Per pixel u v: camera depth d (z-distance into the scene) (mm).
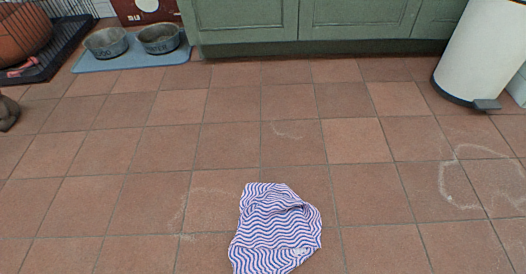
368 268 586
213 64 1069
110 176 750
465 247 607
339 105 903
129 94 970
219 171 751
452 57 831
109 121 887
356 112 881
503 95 927
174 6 1235
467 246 608
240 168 758
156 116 893
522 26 649
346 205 679
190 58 1100
